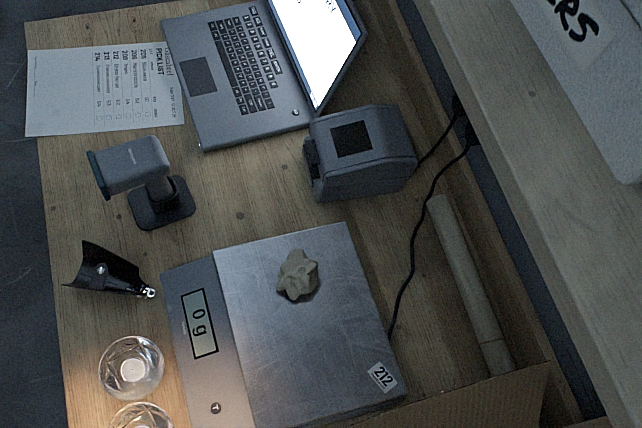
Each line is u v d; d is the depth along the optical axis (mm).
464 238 1039
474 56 395
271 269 937
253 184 1100
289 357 879
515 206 363
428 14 421
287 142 1142
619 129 349
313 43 1102
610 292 328
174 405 928
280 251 950
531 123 374
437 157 1135
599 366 316
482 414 695
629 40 328
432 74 1156
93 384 935
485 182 1045
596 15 345
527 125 373
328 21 1046
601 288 329
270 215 1075
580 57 364
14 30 2370
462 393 664
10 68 2291
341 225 975
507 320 1004
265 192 1094
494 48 398
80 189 1078
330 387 864
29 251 1980
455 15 409
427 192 1110
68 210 1060
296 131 1154
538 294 956
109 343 963
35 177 2098
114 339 967
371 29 1272
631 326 320
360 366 879
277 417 843
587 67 361
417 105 1175
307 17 1108
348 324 905
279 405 850
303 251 916
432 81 1162
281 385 862
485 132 379
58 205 1063
